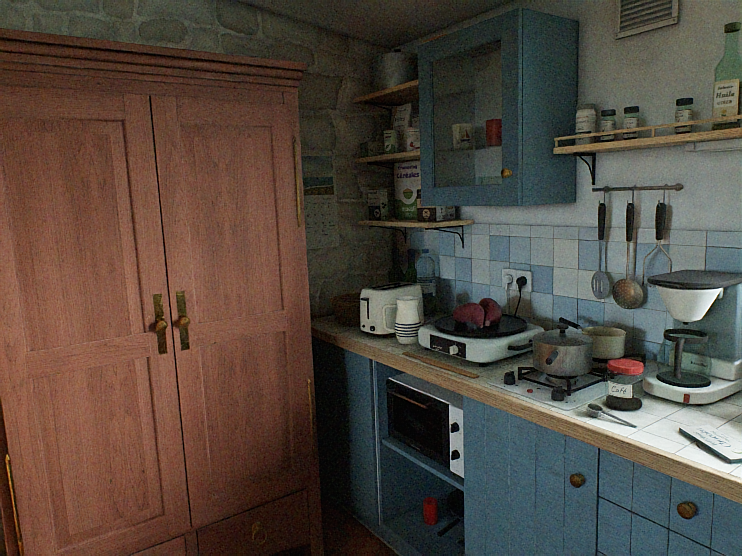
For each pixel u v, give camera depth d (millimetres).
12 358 1540
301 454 2119
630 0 1727
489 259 2348
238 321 1915
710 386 1444
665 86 1680
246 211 1893
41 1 1894
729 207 1575
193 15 2187
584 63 1891
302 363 2080
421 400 1995
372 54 2687
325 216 2626
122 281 1686
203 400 1874
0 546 1990
